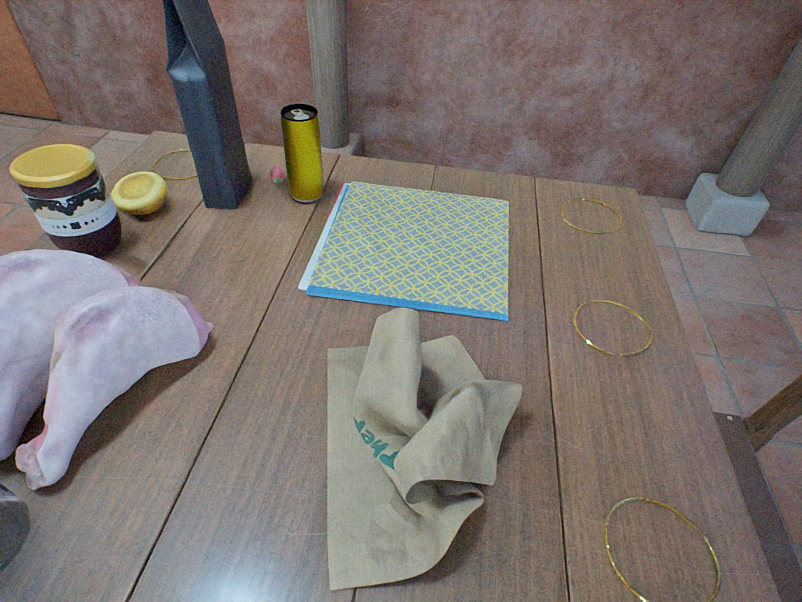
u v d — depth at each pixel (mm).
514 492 468
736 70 1860
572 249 729
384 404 460
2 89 2360
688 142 2061
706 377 1536
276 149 890
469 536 438
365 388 477
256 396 527
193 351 542
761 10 1728
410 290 646
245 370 550
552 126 2094
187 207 755
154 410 510
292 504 450
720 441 517
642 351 594
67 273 481
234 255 684
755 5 1721
